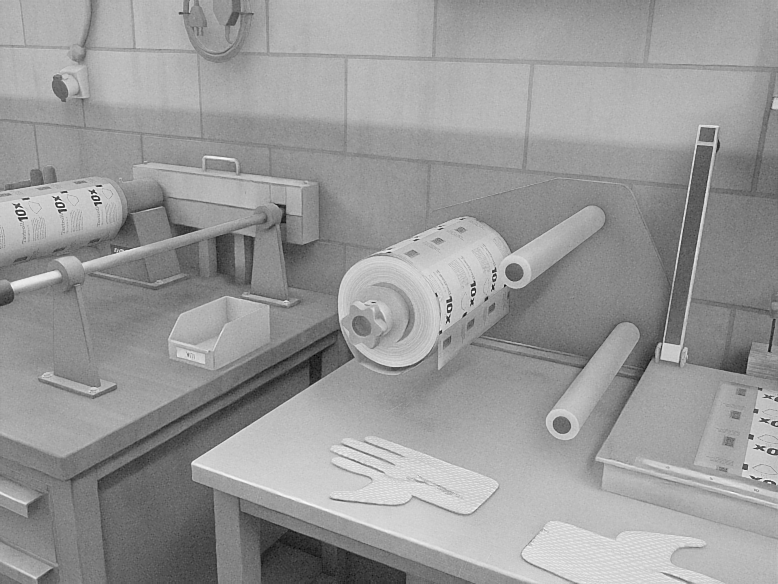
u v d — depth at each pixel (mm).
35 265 1917
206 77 1773
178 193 1796
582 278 1357
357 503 950
